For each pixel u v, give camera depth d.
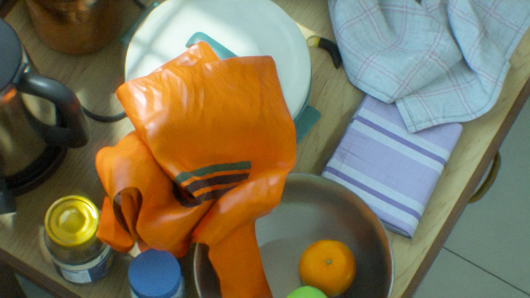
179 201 1.380
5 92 1.322
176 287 1.350
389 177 1.484
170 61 1.427
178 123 1.366
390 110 1.525
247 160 1.430
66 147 1.445
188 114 1.373
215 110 1.385
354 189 1.477
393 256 1.368
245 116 1.399
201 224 1.378
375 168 1.489
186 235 1.388
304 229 1.464
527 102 2.403
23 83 1.330
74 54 1.572
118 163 1.337
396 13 1.590
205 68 1.421
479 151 1.522
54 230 1.334
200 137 1.378
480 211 2.298
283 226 1.464
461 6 1.573
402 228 1.455
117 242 1.331
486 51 1.552
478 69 1.538
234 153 1.414
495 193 2.315
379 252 1.413
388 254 1.380
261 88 1.426
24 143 1.413
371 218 1.402
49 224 1.336
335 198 1.434
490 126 1.538
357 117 1.520
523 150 2.356
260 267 1.437
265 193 1.386
